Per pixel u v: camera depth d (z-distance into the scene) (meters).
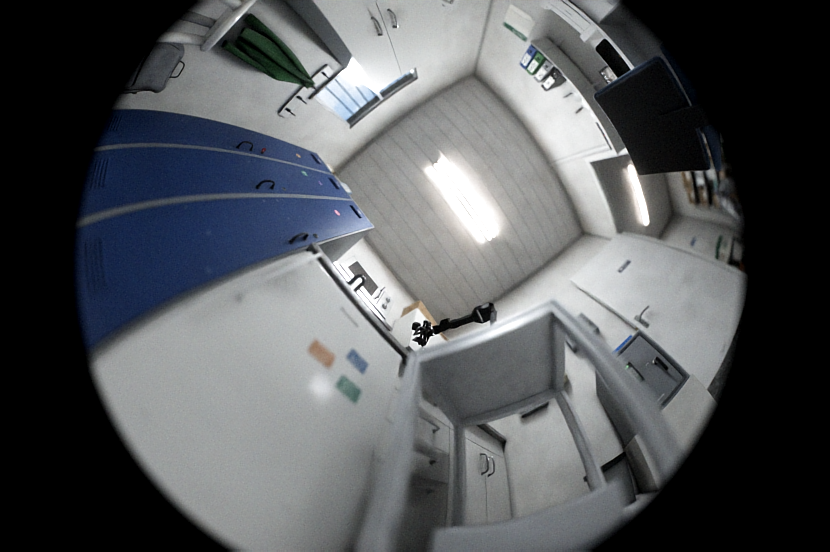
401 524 0.177
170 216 0.218
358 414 0.381
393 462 0.230
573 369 1.014
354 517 0.138
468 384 0.560
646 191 1.627
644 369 0.357
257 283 0.337
